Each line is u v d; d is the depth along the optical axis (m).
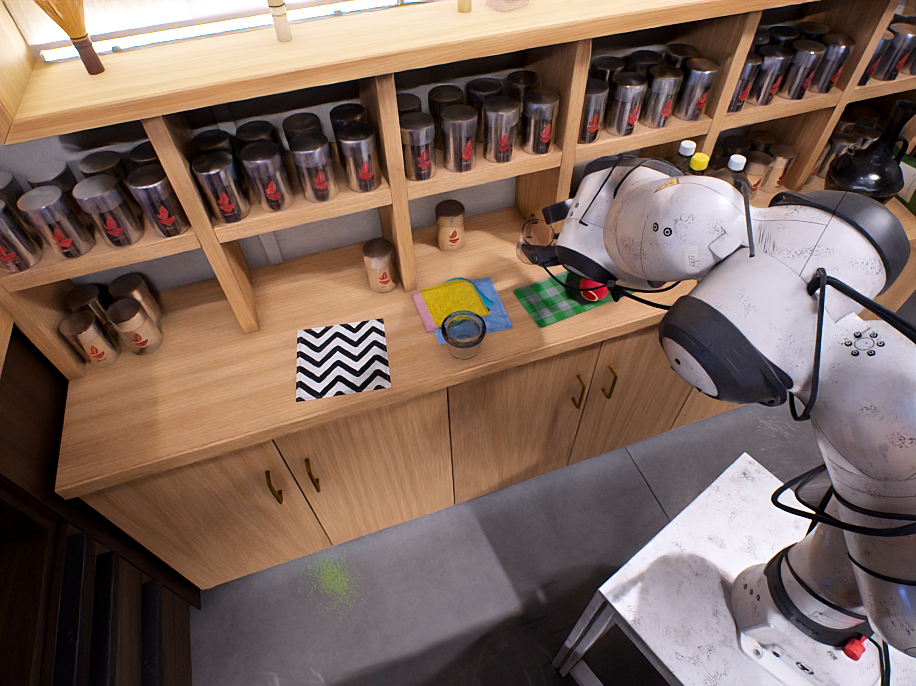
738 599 0.827
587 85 1.043
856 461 0.452
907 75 1.268
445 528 1.611
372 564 1.549
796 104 1.202
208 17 0.852
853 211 0.442
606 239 0.626
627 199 0.587
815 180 1.465
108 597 1.000
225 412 1.037
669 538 0.908
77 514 1.026
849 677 0.710
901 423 0.407
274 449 1.093
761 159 1.350
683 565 0.879
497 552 1.563
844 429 0.437
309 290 1.241
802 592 0.688
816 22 1.218
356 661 1.394
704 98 1.114
